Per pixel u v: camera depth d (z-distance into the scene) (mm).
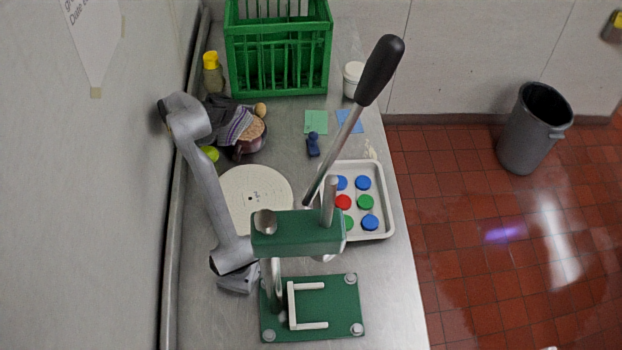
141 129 898
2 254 351
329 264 1067
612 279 1842
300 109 1391
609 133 2531
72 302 505
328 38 1246
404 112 2370
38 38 435
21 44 395
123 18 753
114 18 704
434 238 2009
